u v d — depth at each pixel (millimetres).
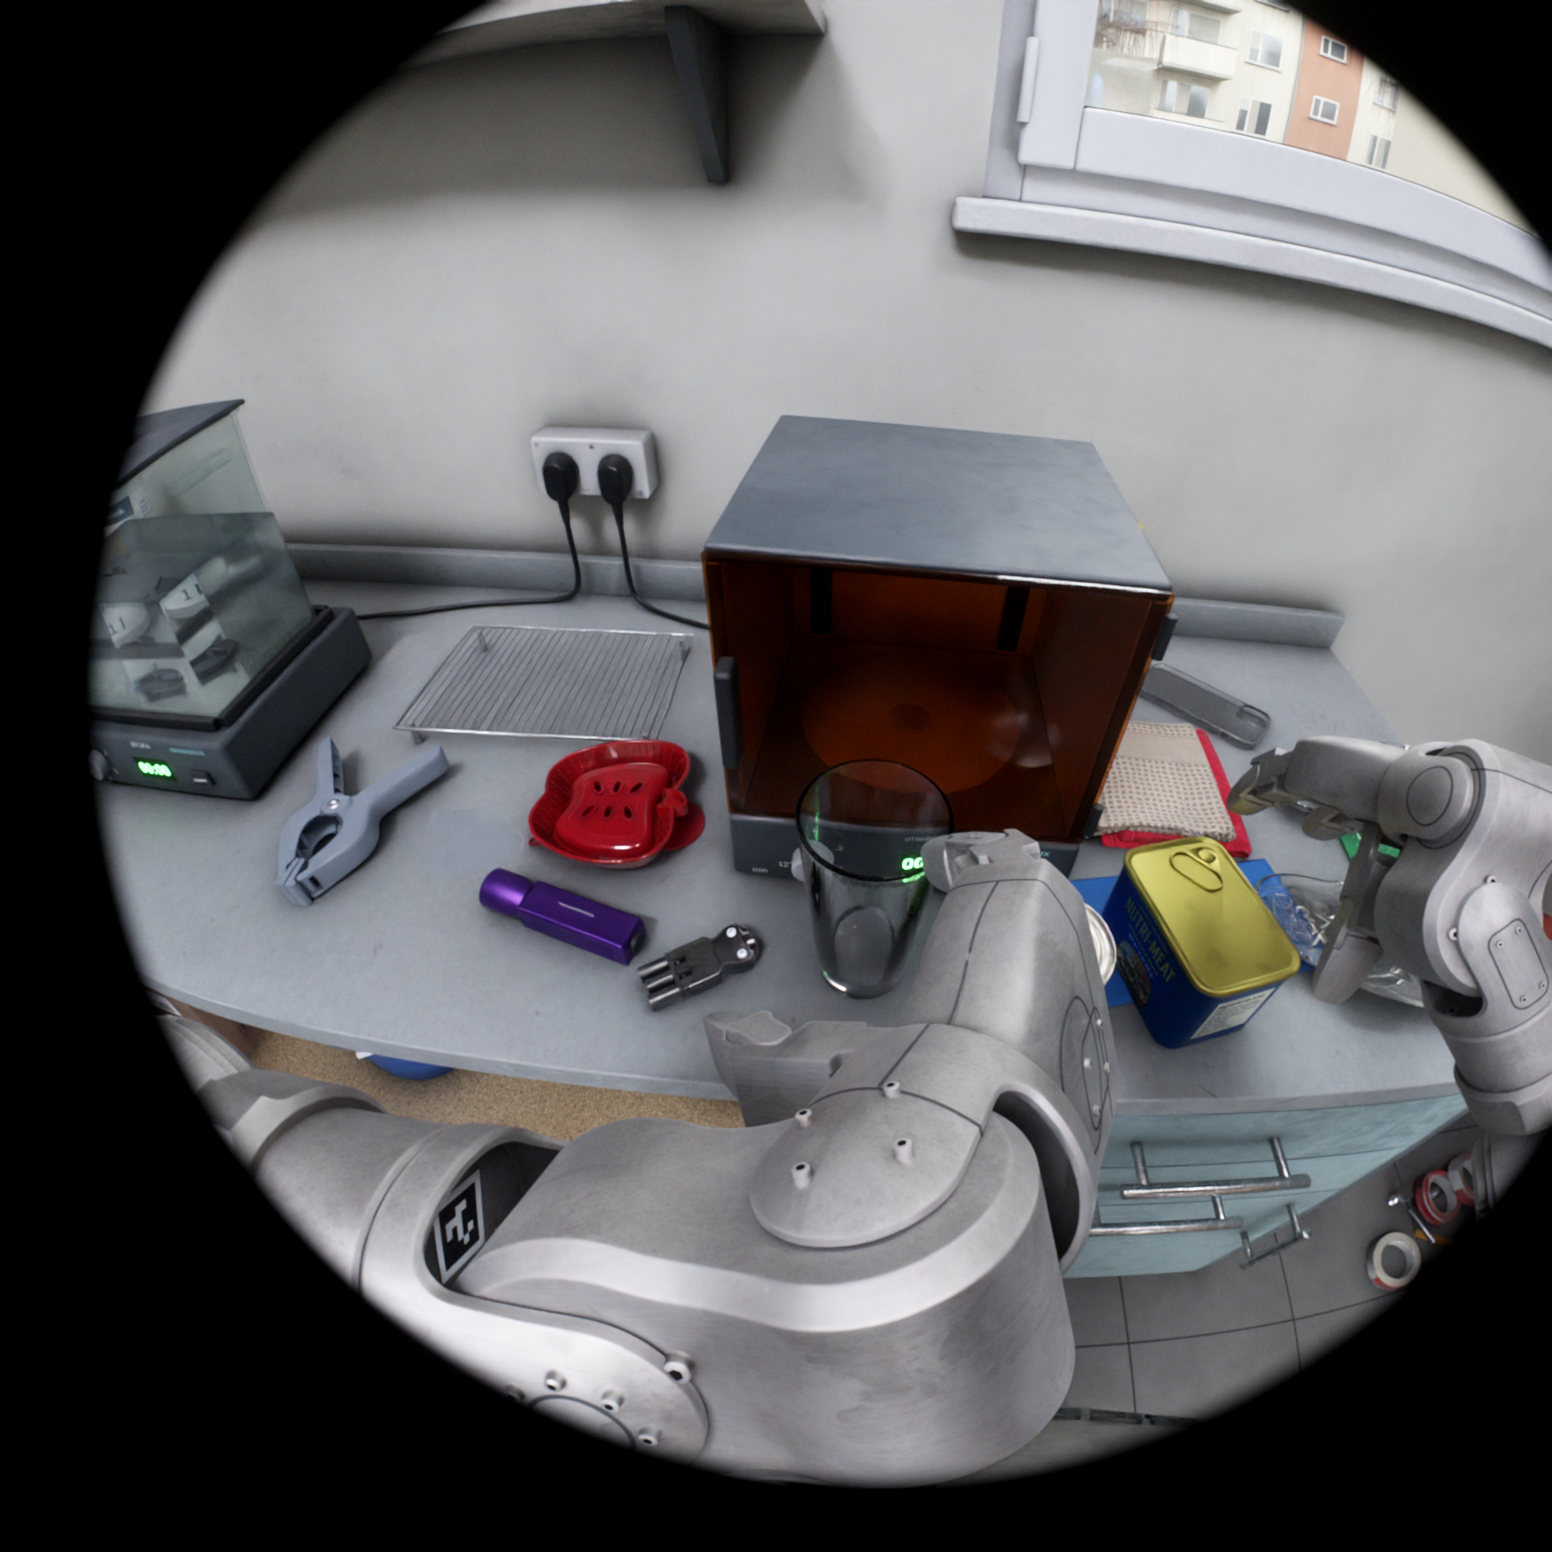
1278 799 414
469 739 669
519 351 738
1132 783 651
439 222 650
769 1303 83
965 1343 81
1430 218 672
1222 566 888
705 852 585
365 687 718
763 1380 82
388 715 687
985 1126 112
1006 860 220
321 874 507
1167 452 798
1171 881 488
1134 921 491
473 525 873
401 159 606
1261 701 812
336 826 561
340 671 688
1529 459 770
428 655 771
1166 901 474
